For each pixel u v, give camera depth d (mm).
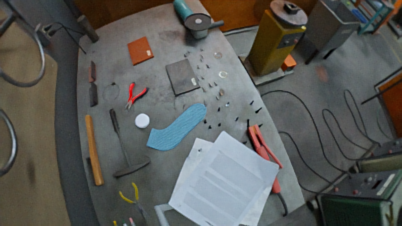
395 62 1750
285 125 1441
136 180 526
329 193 1003
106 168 541
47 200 339
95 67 689
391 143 891
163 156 553
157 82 648
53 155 450
